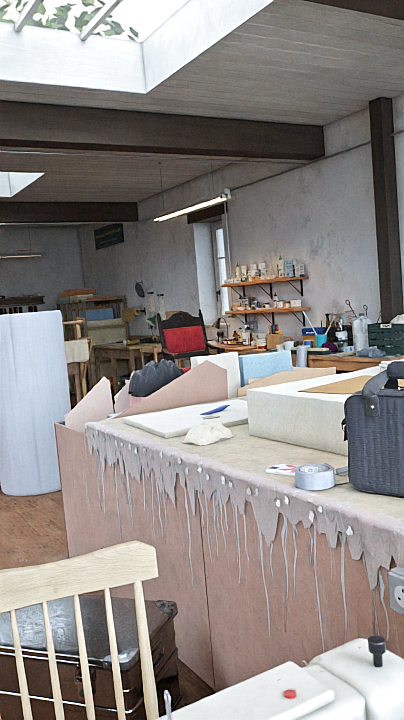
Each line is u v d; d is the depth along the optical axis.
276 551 1.902
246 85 4.937
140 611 1.529
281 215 7.057
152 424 2.861
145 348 8.897
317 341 6.126
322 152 6.348
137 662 2.037
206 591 2.311
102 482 3.079
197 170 8.000
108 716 2.035
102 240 11.313
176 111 5.458
